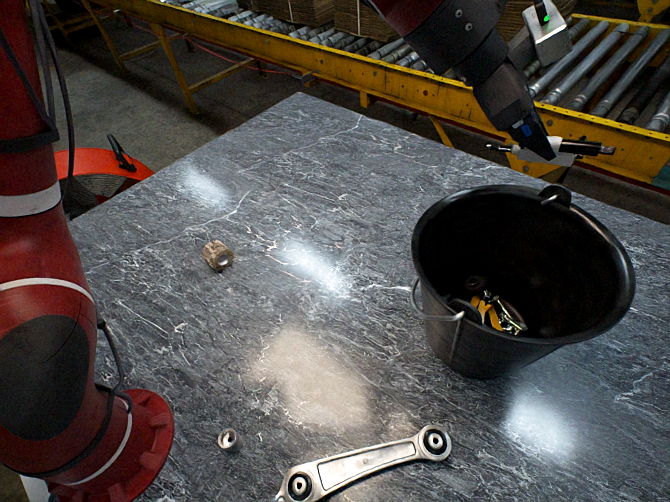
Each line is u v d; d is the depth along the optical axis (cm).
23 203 45.2
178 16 239.9
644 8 214.4
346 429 63.7
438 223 62.8
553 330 62.2
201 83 308.2
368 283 83.7
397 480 58.1
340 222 97.7
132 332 81.3
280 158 120.1
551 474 56.7
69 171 52.2
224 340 77.6
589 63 130.4
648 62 128.1
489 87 35.3
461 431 61.8
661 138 99.4
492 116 35.7
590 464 57.1
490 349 51.8
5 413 39.0
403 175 108.1
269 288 85.5
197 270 91.4
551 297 64.8
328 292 83.1
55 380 40.3
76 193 152.7
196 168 121.0
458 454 59.6
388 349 72.7
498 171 105.0
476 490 56.3
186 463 62.8
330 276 86.1
